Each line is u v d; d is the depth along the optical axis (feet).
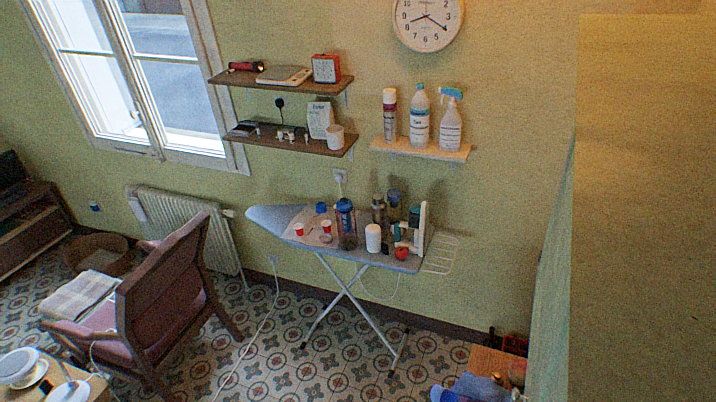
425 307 8.376
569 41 4.876
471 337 8.359
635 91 1.841
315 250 6.696
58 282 10.685
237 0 6.164
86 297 8.579
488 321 7.928
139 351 6.733
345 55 6.005
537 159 5.802
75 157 10.051
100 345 7.325
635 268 1.047
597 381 0.826
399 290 8.385
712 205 1.214
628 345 0.883
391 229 6.733
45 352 5.436
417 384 7.842
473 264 7.285
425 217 6.019
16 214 10.857
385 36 5.638
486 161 6.104
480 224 6.761
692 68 1.989
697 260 1.054
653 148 1.471
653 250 1.091
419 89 5.589
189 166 8.675
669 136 1.526
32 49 8.457
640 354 0.865
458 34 5.280
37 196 10.499
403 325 8.898
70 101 8.855
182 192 9.260
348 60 6.031
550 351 2.138
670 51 2.181
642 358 0.858
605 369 0.845
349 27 5.755
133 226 10.842
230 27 6.462
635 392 0.805
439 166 6.444
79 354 7.272
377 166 6.883
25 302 10.224
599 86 1.910
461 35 5.273
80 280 8.938
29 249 10.725
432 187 6.708
